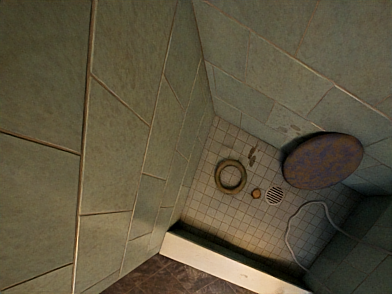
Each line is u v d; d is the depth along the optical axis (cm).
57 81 11.2
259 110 34.5
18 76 9.5
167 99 23.3
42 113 11.2
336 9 14.7
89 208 18.5
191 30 21.8
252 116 38.0
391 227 40.2
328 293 49.8
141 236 34.4
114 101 15.8
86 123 14.3
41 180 12.9
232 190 51.2
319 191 52.8
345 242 52.1
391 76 17.8
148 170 26.4
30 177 12.1
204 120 40.1
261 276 53.5
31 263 14.9
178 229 57.6
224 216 57.2
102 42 12.8
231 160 48.0
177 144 32.0
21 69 9.5
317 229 57.8
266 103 31.4
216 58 26.4
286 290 55.3
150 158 25.5
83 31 11.4
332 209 54.9
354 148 29.8
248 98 32.4
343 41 16.7
